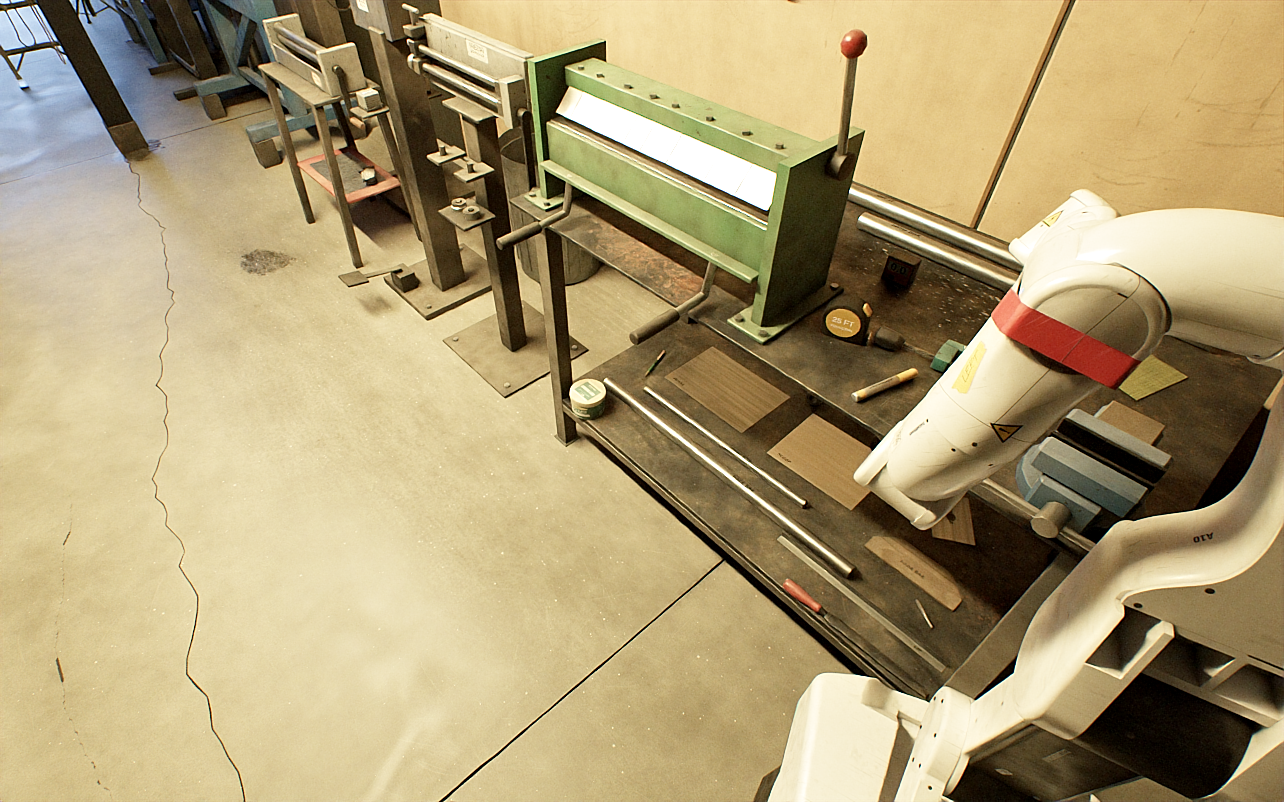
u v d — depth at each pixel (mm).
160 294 2941
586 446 2240
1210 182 1364
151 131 4231
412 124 2352
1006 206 1694
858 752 1203
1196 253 447
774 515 1725
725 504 1791
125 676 1719
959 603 1570
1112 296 473
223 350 2652
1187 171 1384
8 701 1681
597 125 1397
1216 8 1238
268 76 2867
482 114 1899
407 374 2521
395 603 1846
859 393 1107
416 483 2146
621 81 1368
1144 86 1371
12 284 3028
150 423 2371
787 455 1905
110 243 3263
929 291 1329
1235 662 574
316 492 2130
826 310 1204
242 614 1835
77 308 2882
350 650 1753
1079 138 1502
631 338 1222
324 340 2680
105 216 3457
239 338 2704
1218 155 1335
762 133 1171
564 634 1769
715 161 1217
